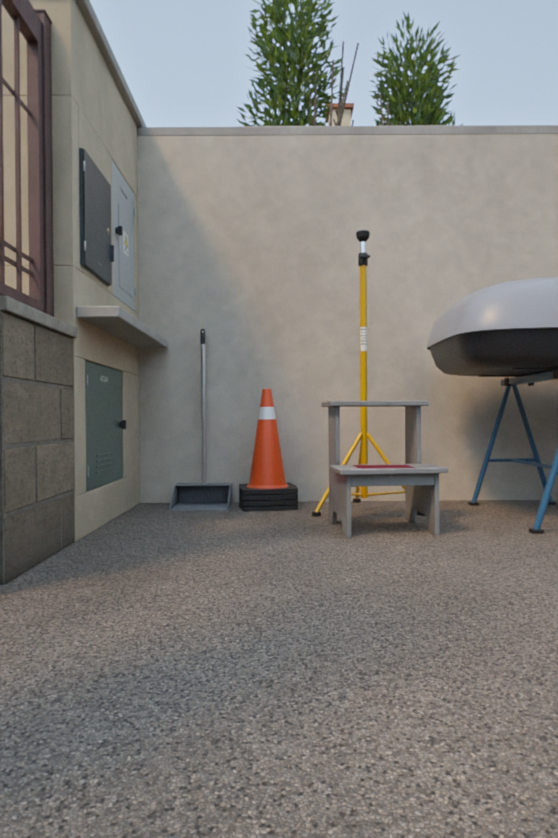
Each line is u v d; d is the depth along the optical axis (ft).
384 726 2.645
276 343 9.813
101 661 3.379
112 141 8.305
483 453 9.845
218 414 9.818
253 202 9.793
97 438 7.541
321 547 6.325
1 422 4.959
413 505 7.686
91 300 7.317
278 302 9.808
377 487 9.841
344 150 9.793
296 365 9.818
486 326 7.048
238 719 2.716
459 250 9.816
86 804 2.123
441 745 2.489
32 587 4.887
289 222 9.798
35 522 5.595
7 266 6.680
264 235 9.798
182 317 9.802
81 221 6.913
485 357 7.241
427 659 3.375
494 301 7.095
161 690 3.012
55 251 6.679
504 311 7.010
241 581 5.023
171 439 9.818
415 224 9.809
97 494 7.503
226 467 9.826
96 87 7.583
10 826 2.011
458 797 2.147
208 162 9.784
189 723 2.683
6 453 5.007
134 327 7.528
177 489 9.626
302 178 9.793
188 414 9.816
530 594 4.597
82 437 6.945
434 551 6.098
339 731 2.606
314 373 9.821
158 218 9.787
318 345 9.817
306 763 2.366
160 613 4.209
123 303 8.838
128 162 9.194
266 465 9.034
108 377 8.049
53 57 6.662
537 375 8.148
